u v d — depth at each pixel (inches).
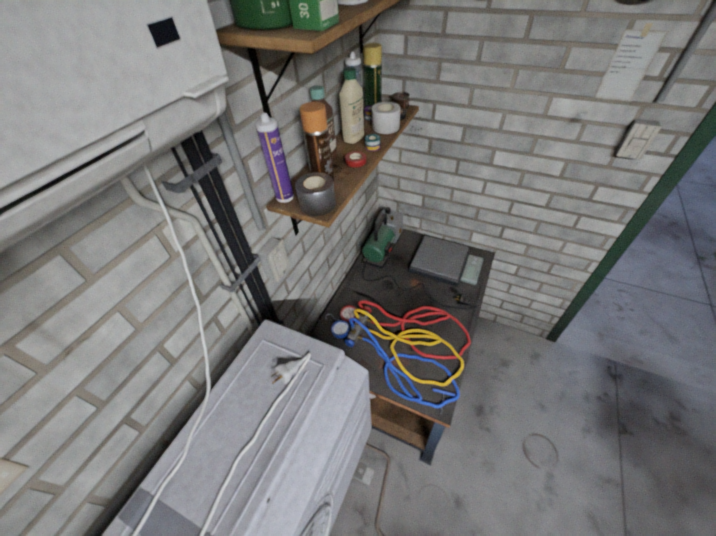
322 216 34.53
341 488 36.21
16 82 10.28
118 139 13.80
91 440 25.25
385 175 66.46
